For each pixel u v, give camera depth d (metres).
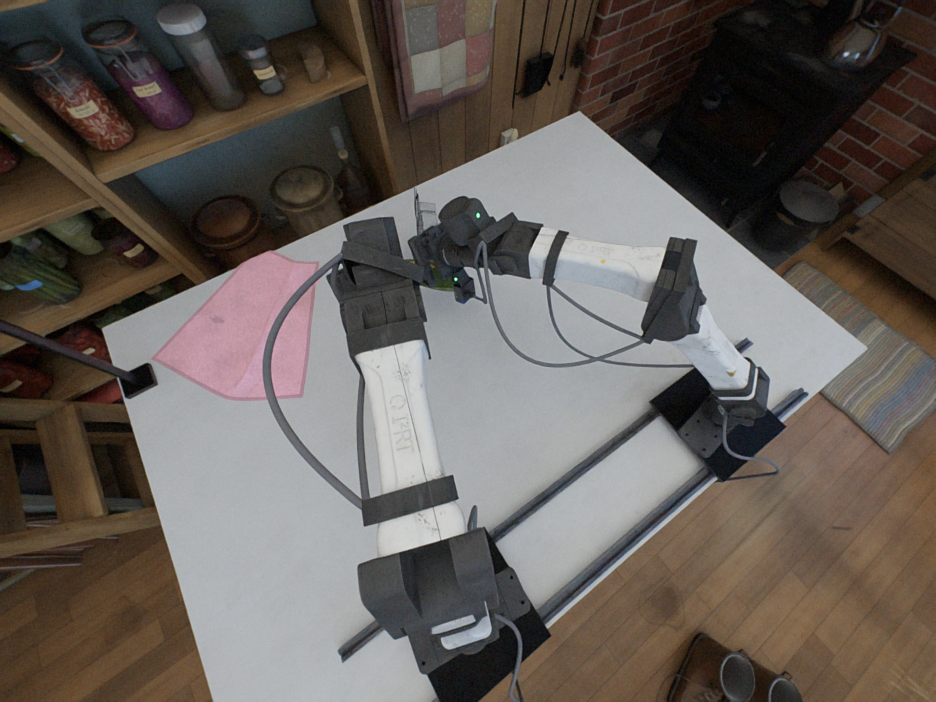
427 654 0.581
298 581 0.649
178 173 1.151
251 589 0.644
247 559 0.662
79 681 1.249
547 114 1.904
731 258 0.958
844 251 2.052
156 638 1.297
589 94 1.905
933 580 1.408
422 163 1.668
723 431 0.688
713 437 0.729
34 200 0.830
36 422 1.101
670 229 0.995
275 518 0.690
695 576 1.398
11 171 0.865
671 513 0.685
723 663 1.128
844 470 1.567
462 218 0.556
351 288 0.492
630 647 1.305
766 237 2.000
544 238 0.549
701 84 1.789
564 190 1.049
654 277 0.480
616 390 0.804
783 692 1.155
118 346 0.829
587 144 1.130
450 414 0.776
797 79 1.519
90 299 1.027
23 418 1.071
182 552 0.665
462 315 0.876
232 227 1.160
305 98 0.932
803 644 1.319
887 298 1.928
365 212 1.004
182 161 1.133
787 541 1.452
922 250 1.717
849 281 1.969
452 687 0.573
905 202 1.680
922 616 1.360
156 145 0.852
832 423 1.650
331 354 0.829
